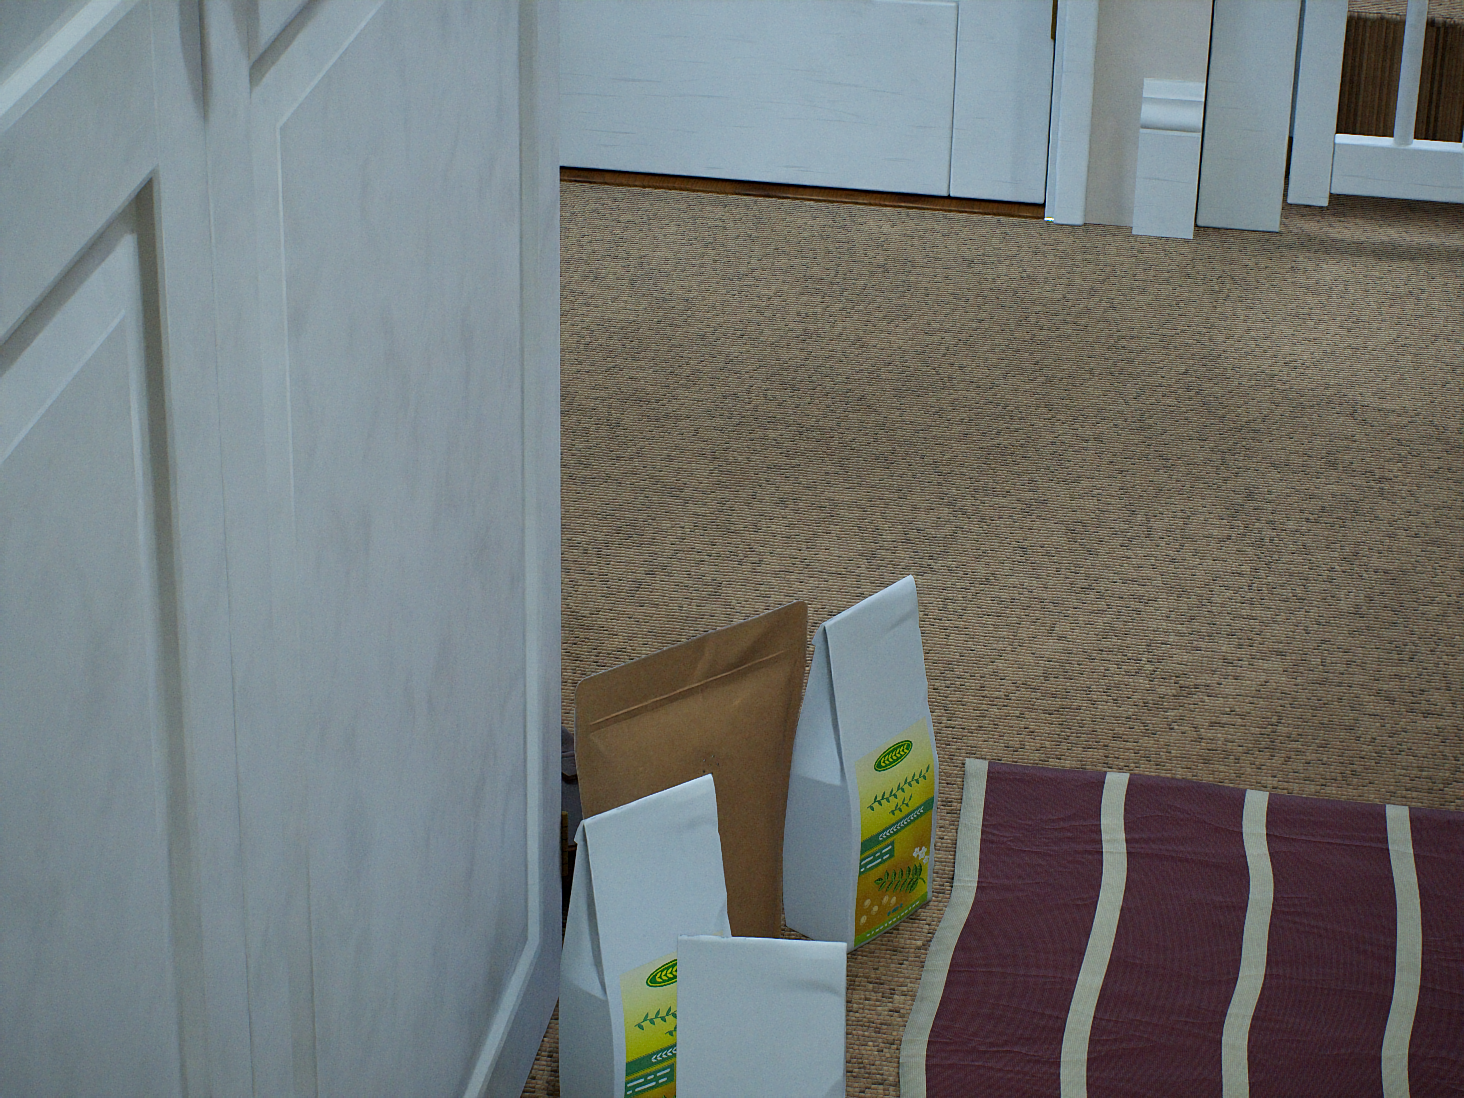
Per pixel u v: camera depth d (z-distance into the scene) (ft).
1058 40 12.573
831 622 8.231
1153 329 11.992
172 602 5.082
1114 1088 8.071
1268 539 10.599
